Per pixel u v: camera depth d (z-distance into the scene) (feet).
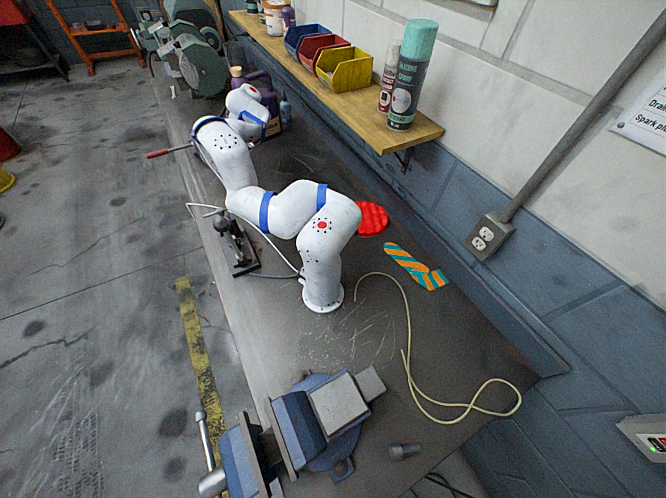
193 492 3.841
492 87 1.705
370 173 3.275
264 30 3.535
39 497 3.767
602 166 1.374
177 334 5.198
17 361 4.828
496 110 1.738
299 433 1.400
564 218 1.624
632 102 1.189
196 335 5.196
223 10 6.667
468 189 2.173
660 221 1.264
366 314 2.443
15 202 7.222
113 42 13.018
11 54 10.998
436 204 2.576
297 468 1.299
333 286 2.161
